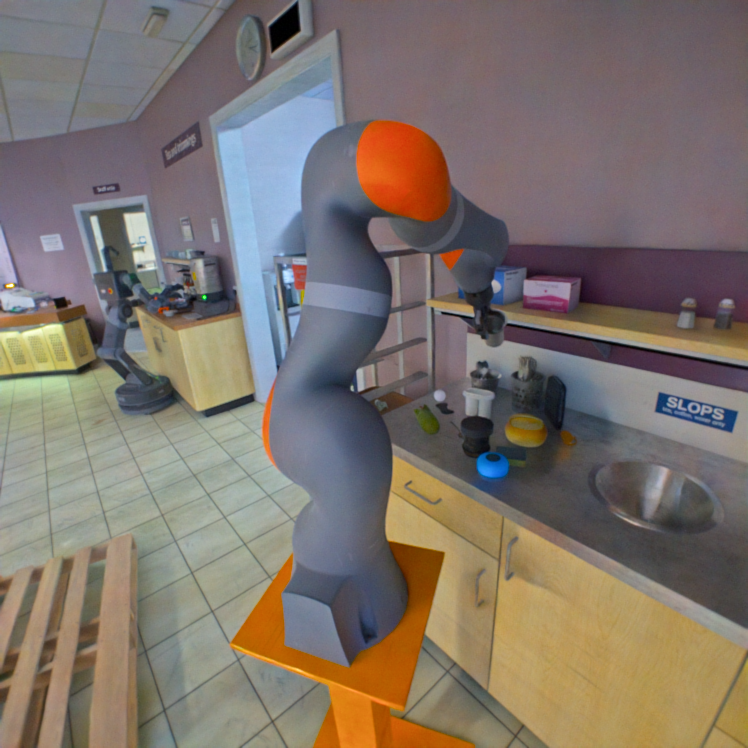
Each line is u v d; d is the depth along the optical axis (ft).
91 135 15.958
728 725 2.398
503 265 4.870
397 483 4.568
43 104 12.432
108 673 4.709
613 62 3.523
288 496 8.449
